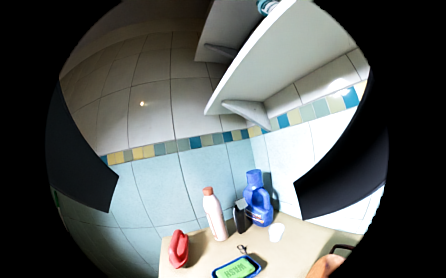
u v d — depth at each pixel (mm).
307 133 221
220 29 243
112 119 286
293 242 151
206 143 418
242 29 243
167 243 246
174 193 350
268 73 179
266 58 131
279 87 247
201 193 385
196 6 368
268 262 121
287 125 285
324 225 132
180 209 347
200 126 418
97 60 202
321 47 59
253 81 213
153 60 368
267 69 165
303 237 147
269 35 77
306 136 226
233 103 309
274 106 316
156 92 367
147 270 182
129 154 307
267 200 286
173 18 451
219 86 237
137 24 309
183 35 448
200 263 161
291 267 72
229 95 275
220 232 261
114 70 279
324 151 174
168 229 312
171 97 389
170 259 148
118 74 293
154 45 371
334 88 108
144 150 332
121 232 217
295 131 260
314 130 198
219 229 261
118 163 284
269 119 355
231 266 125
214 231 263
